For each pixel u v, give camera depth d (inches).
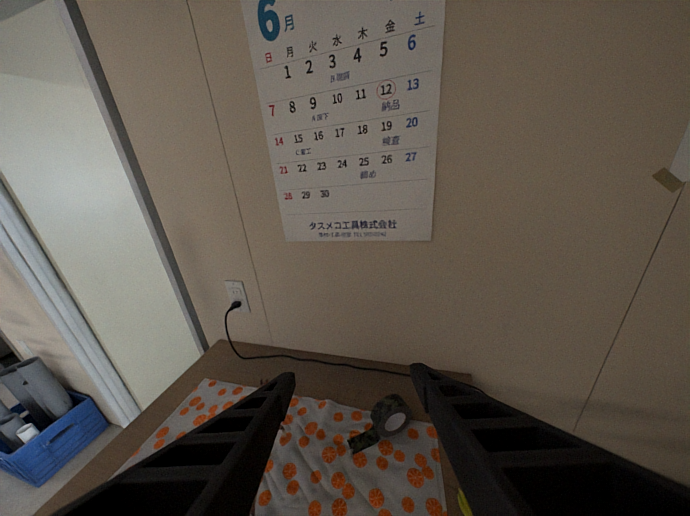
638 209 17.21
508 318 23.01
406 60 17.34
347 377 27.67
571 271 19.95
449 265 22.55
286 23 18.42
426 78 17.43
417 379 3.31
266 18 18.63
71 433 56.83
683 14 13.37
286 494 18.18
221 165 24.94
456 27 16.06
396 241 23.03
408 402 24.13
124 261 59.52
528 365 24.39
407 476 18.50
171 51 21.76
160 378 68.97
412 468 18.94
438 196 20.46
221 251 29.62
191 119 23.83
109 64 23.90
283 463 19.91
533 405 26.10
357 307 27.35
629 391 22.61
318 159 21.83
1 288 50.47
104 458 21.90
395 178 20.67
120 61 23.46
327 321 29.41
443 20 15.98
